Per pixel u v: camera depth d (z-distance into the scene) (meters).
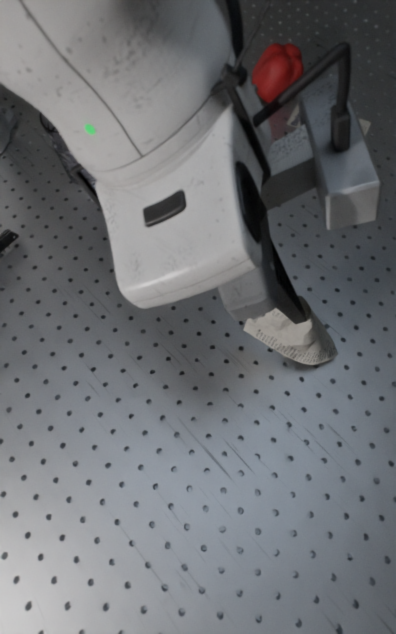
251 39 0.127
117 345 0.454
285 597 0.342
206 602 0.342
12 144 0.612
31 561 0.358
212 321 0.471
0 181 0.577
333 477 0.386
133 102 0.135
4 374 0.441
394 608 0.340
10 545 0.365
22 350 0.454
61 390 0.431
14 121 0.631
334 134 0.171
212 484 0.385
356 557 0.355
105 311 0.475
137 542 0.364
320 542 0.361
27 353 0.452
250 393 0.426
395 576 0.349
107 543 0.364
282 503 0.377
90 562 0.357
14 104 0.656
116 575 0.352
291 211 0.540
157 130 0.142
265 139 0.176
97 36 0.116
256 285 0.217
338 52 0.144
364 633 0.333
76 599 0.345
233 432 0.407
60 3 0.109
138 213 0.162
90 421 0.415
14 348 0.455
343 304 0.473
